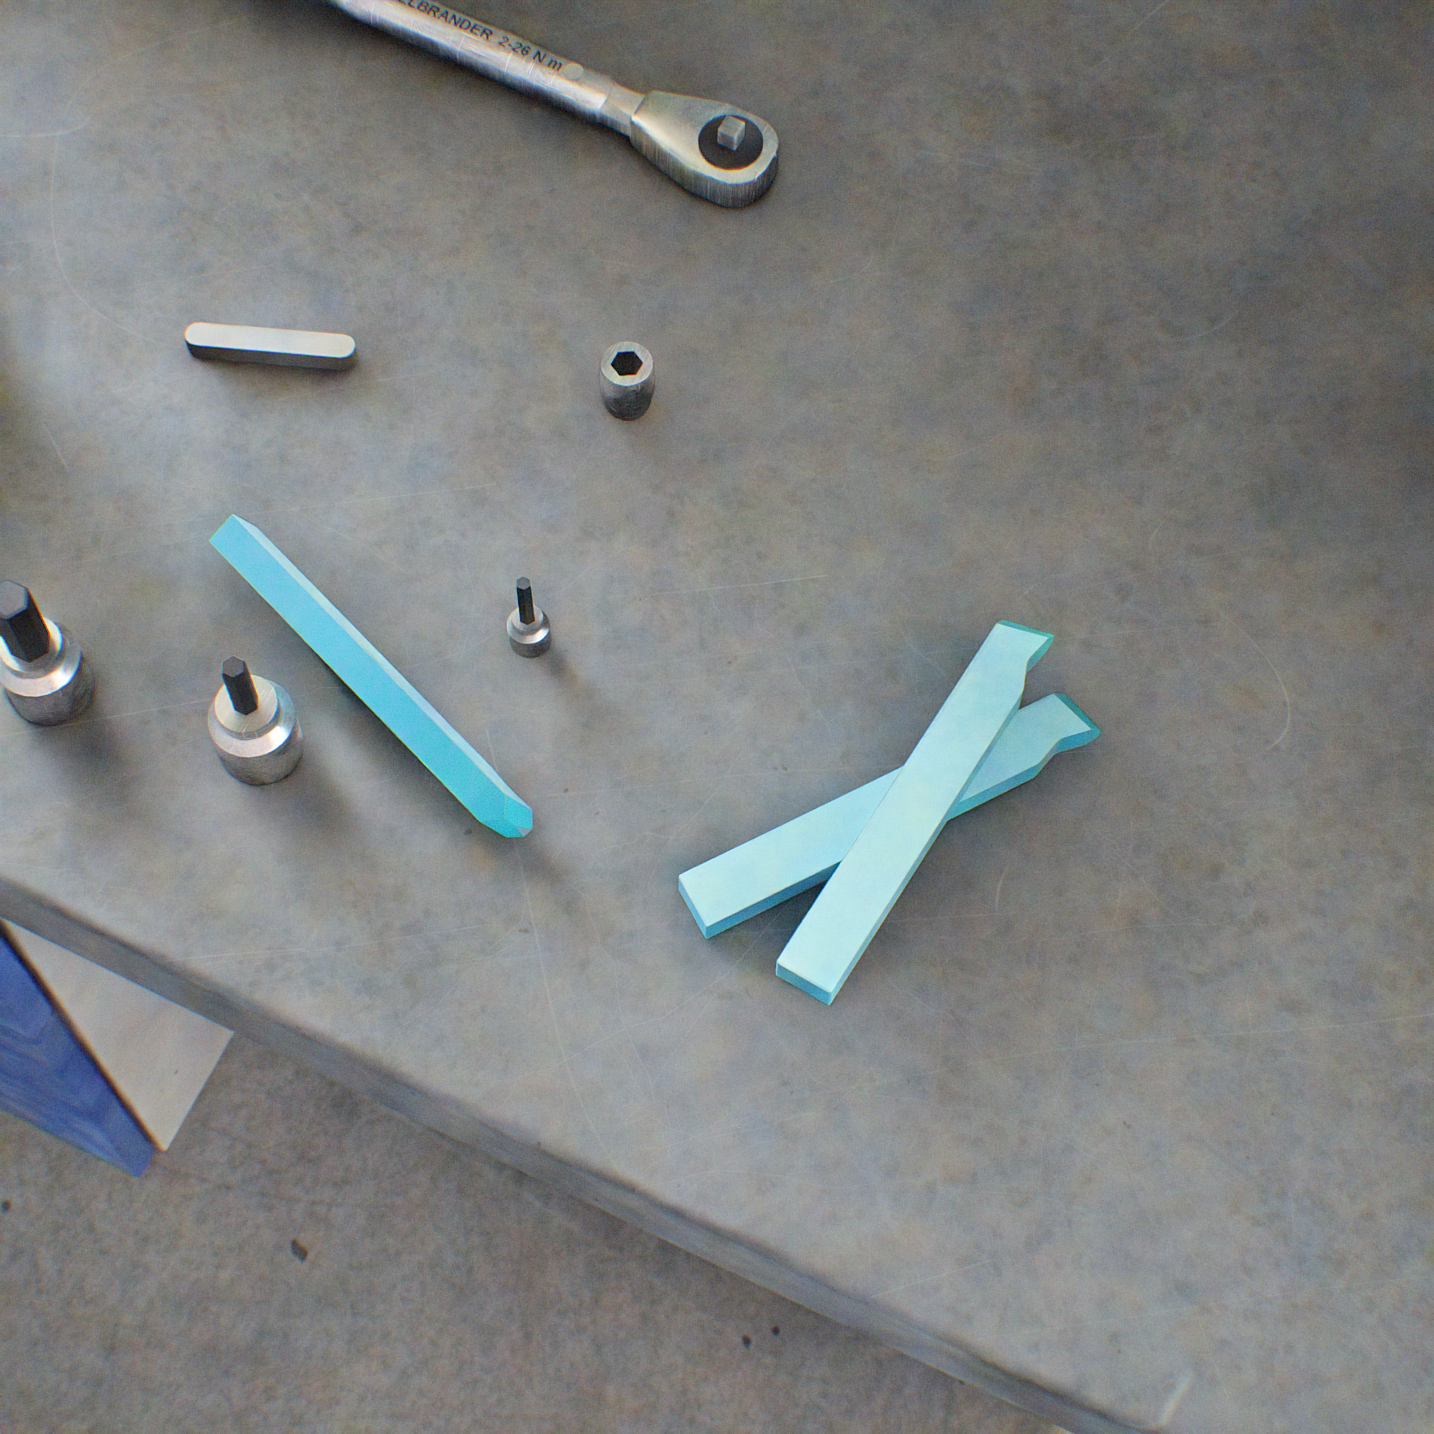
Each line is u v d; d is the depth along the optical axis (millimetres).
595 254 753
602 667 695
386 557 708
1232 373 740
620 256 753
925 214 761
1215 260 756
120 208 757
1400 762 688
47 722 682
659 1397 1443
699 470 722
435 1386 1443
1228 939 665
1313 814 681
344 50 784
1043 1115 644
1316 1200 636
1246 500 722
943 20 793
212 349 730
